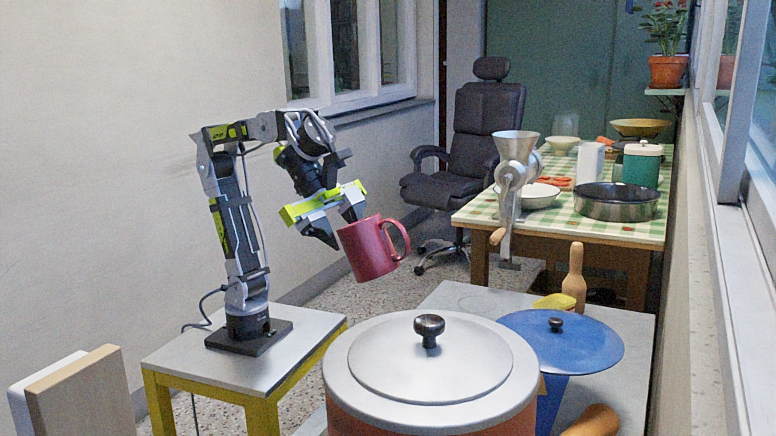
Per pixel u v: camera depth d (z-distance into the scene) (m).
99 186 1.747
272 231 2.550
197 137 1.156
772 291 0.472
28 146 1.541
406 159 3.766
